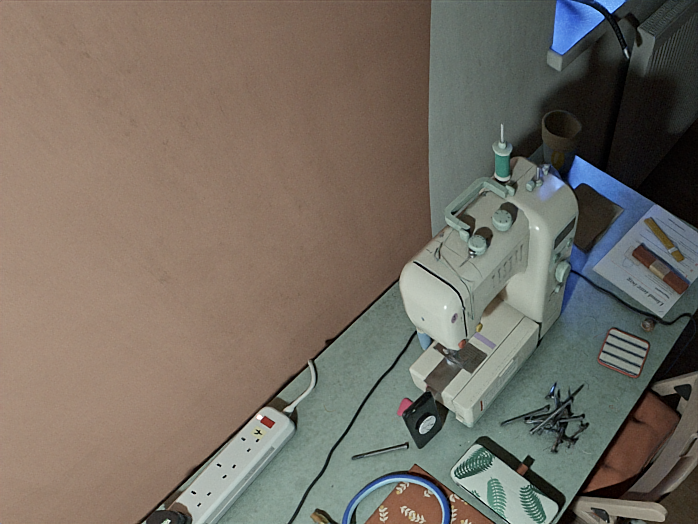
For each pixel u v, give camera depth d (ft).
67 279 1.663
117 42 1.439
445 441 2.587
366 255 2.920
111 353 1.932
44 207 1.505
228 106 1.799
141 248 1.812
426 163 2.927
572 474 2.618
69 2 1.312
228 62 1.719
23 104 1.344
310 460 2.450
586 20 3.535
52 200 1.512
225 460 2.280
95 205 1.615
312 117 2.115
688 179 7.223
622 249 3.258
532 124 3.733
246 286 2.305
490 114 3.204
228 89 1.767
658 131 5.788
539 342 2.899
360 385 2.637
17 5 1.238
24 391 1.740
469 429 2.631
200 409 2.478
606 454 3.387
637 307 3.099
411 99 2.545
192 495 2.203
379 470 2.480
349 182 2.495
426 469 2.516
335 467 2.454
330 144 2.270
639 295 3.133
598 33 3.588
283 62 1.881
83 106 1.453
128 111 1.552
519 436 2.657
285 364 2.838
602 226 3.296
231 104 1.804
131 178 1.661
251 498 2.343
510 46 2.996
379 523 2.375
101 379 1.955
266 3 1.719
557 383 2.813
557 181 2.082
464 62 2.730
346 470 2.456
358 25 2.063
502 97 3.214
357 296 3.062
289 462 2.431
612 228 3.320
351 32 2.053
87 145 1.511
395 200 2.871
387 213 2.874
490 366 2.460
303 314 2.738
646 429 3.474
